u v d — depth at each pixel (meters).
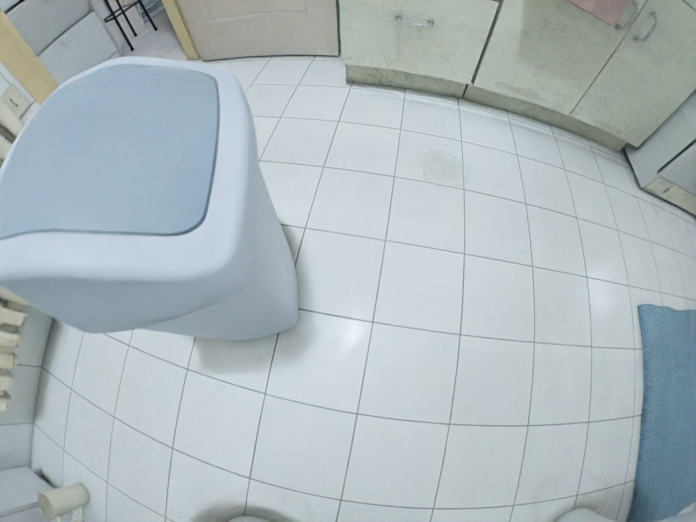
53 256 0.113
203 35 0.862
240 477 0.448
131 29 1.220
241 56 0.980
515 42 0.578
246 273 0.213
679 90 0.443
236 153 0.219
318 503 0.435
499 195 0.717
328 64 0.950
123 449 0.440
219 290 0.193
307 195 0.702
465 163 0.756
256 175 0.246
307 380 0.535
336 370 0.545
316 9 0.771
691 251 0.673
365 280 0.619
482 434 0.491
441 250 0.651
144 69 0.206
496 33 0.572
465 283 0.619
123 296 0.153
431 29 0.614
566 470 0.441
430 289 0.613
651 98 0.529
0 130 0.277
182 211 0.177
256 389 0.524
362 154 0.758
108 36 0.980
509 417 0.502
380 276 0.624
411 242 0.656
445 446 0.485
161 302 0.172
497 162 0.764
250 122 0.259
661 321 0.559
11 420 0.338
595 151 0.826
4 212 0.106
